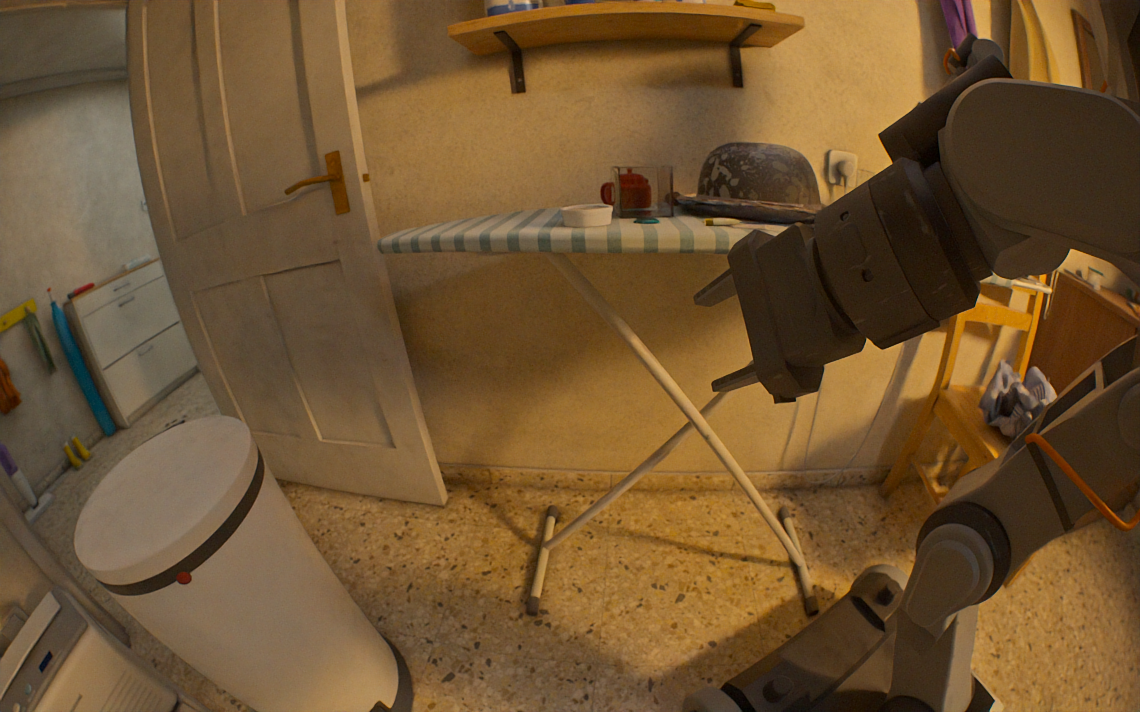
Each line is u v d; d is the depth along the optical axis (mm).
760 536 1035
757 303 241
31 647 254
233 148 805
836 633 574
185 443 489
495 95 777
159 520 351
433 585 1042
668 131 753
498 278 1014
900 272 138
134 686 404
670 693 711
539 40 654
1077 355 445
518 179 875
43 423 1457
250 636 428
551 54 706
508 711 724
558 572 1048
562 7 515
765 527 1059
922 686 309
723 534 1070
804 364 225
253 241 930
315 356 1107
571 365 1104
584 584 1005
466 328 1105
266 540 471
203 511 377
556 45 693
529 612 930
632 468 1248
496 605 975
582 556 1085
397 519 1271
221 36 627
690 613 878
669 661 780
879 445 1022
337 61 653
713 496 1204
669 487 1247
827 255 173
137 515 354
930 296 131
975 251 106
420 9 675
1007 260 93
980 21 294
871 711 425
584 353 1078
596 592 978
